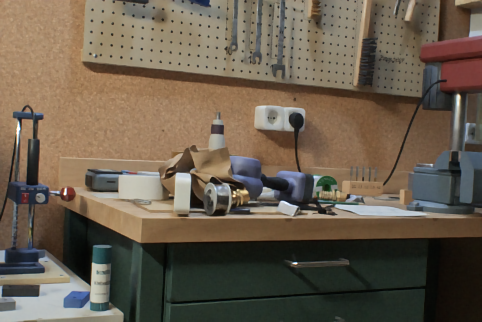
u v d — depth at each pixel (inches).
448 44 71.66
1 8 60.20
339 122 77.59
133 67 66.05
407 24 80.09
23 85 61.40
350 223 48.88
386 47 78.84
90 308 41.73
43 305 42.22
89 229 61.67
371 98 79.50
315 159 76.34
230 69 69.74
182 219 42.83
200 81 69.38
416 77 81.14
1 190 61.01
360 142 79.10
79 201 55.47
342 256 49.77
